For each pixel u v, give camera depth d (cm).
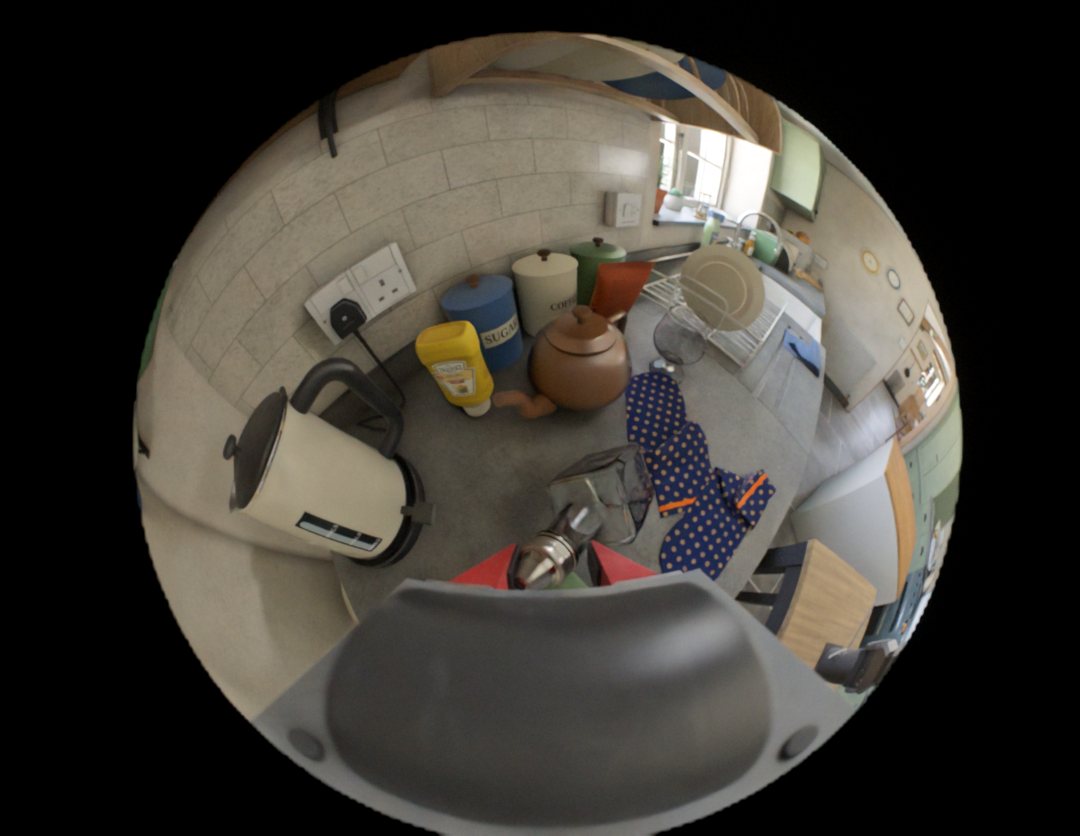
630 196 31.4
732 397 34.3
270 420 10.7
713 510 26.3
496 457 32.2
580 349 24.8
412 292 27.4
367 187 12.4
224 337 9.2
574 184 27.7
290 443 12.1
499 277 30.7
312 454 14.4
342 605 49.8
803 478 107.2
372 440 35.1
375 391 21.7
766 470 27.9
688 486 28.2
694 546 24.6
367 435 35.7
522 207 28.1
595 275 36.9
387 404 23.9
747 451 29.7
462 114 8.7
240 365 14.0
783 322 46.4
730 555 23.3
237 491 7.9
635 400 34.7
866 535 36.7
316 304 18.2
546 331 26.7
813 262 84.0
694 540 25.0
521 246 34.7
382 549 23.5
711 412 33.2
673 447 28.8
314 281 17.3
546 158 21.0
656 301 45.2
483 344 33.7
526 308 37.4
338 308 19.9
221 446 15.2
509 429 34.0
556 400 29.2
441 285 32.2
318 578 47.9
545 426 33.9
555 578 10.0
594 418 34.0
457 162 16.2
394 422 26.2
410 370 39.3
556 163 22.5
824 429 121.1
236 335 11.1
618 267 23.7
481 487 30.4
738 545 23.8
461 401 31.6
